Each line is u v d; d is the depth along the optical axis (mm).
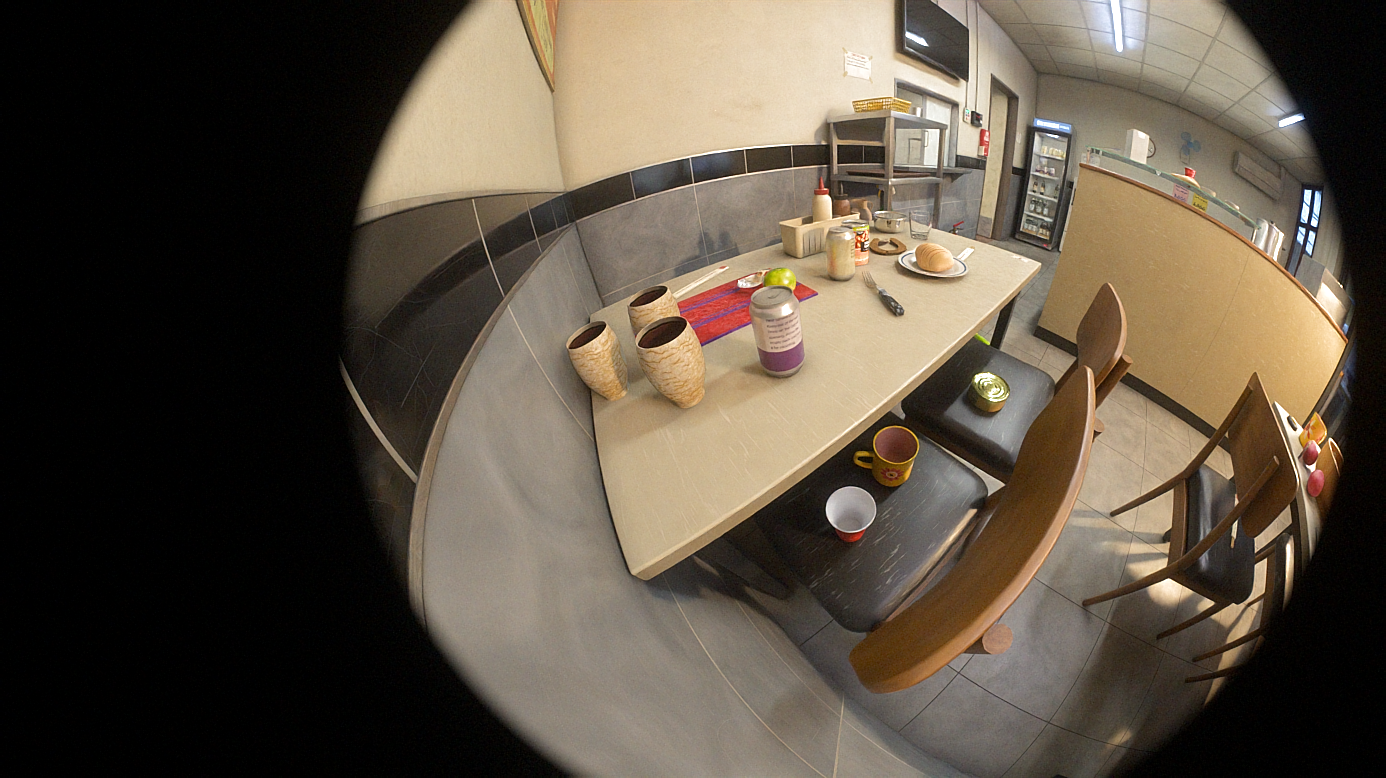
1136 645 306
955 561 760
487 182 129
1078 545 709
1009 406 714
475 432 78
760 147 1098
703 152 952
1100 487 874
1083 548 694
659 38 556
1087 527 755
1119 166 2499
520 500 97
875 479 569
